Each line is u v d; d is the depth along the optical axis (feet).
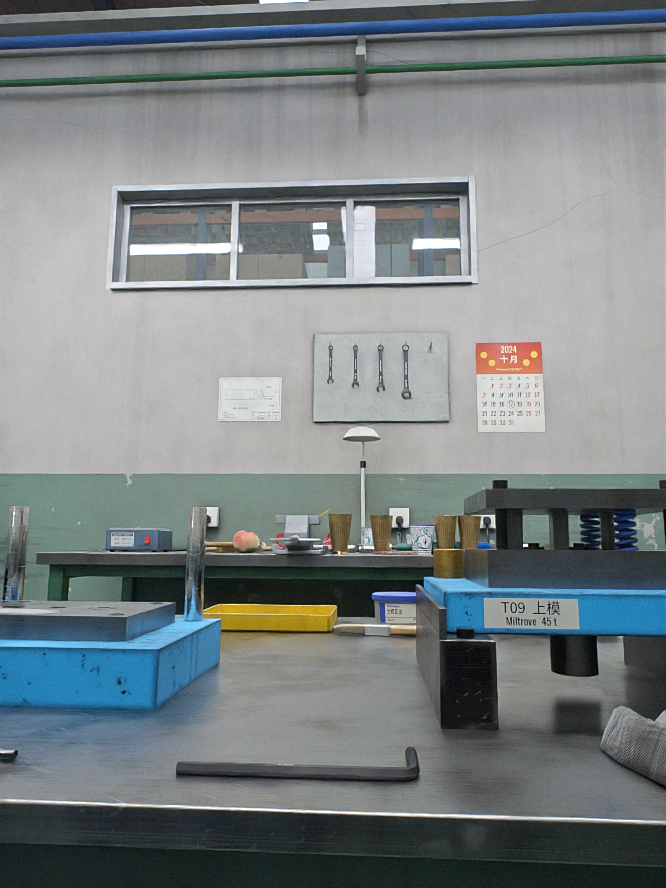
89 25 10.257
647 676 2.012
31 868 1.120
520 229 9.744
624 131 9.893
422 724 1.460
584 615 1.536
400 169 10.021
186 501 9.395
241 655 2.334
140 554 6.789
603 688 1.839
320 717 1.512
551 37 10.222
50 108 10.574
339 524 6.772
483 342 9.501
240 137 10.278
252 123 10.304
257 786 1.081
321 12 9.973
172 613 2.102
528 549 1.865
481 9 9.896
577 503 1.691
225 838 0.987
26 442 9.688
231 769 1.126
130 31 10.372
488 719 1.421
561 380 9.340
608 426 9.193
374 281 9.672
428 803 1.016
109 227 10.155
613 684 1.893
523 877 1.071
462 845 0.965
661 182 9.725
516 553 1.680
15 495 9.568
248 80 10.432
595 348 9.384
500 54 10.229
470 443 9.276
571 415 9.251
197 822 0.993
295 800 1.024
